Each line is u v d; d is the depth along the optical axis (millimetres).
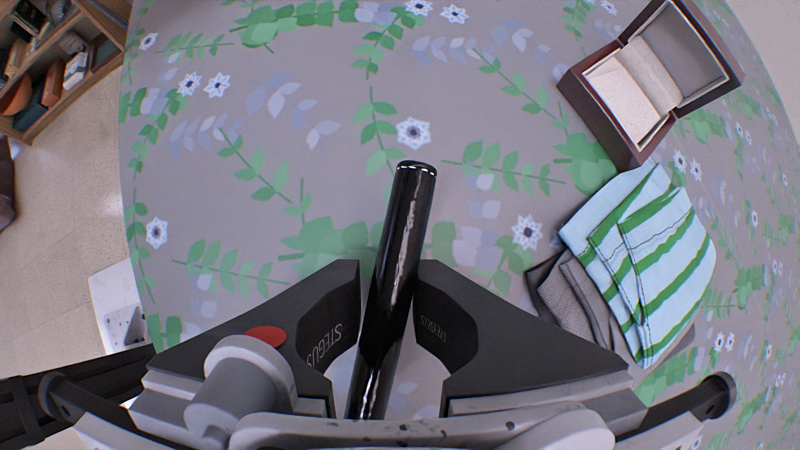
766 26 230
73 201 891
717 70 119
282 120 179
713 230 187
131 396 269
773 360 175
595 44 202
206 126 177
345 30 190
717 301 179
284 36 187
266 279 167
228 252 167
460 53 191
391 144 180
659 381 168
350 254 171
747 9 252
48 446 691
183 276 164
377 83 185
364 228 173
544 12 203
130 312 415
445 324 100
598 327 149
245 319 78
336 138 179
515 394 54
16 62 532
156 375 51
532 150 184
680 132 197
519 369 60
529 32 198
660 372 169
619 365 56
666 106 167
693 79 143
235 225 170
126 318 413
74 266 857
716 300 179
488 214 177
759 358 174
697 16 104
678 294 147
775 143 216
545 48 197
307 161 176
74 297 840
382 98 184
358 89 184
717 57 107
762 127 216
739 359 173
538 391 54
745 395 168
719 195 192
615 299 151
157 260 164
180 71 181
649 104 172
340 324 105
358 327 117
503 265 174
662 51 155
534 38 197
